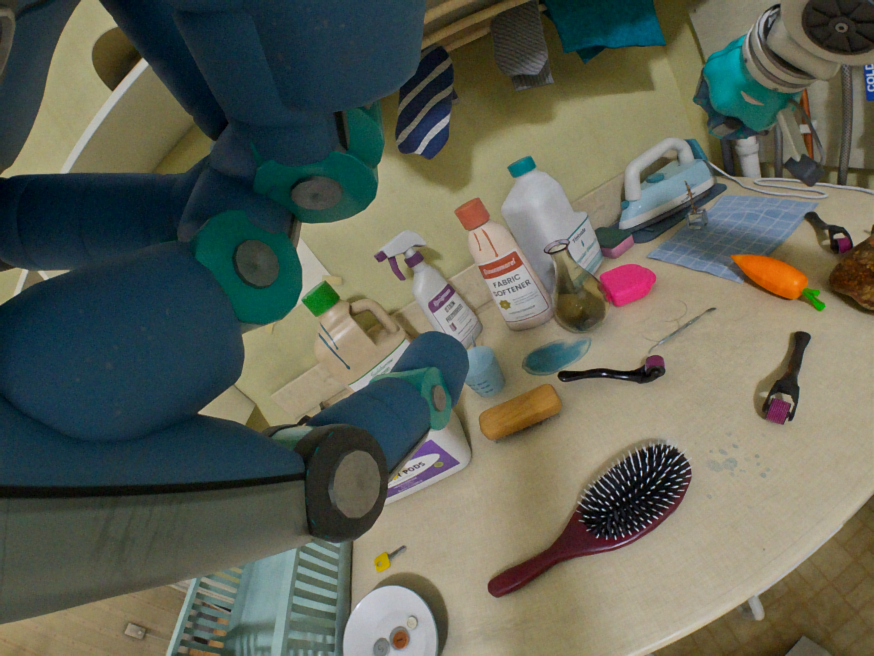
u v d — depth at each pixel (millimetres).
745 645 324
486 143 535
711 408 227
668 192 479
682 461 193
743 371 227
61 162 384
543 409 324
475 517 292
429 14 230
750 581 111
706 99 184
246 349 665
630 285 399
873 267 147
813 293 200
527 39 334
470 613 206
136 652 790
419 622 211
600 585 174
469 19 282
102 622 767
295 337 669
